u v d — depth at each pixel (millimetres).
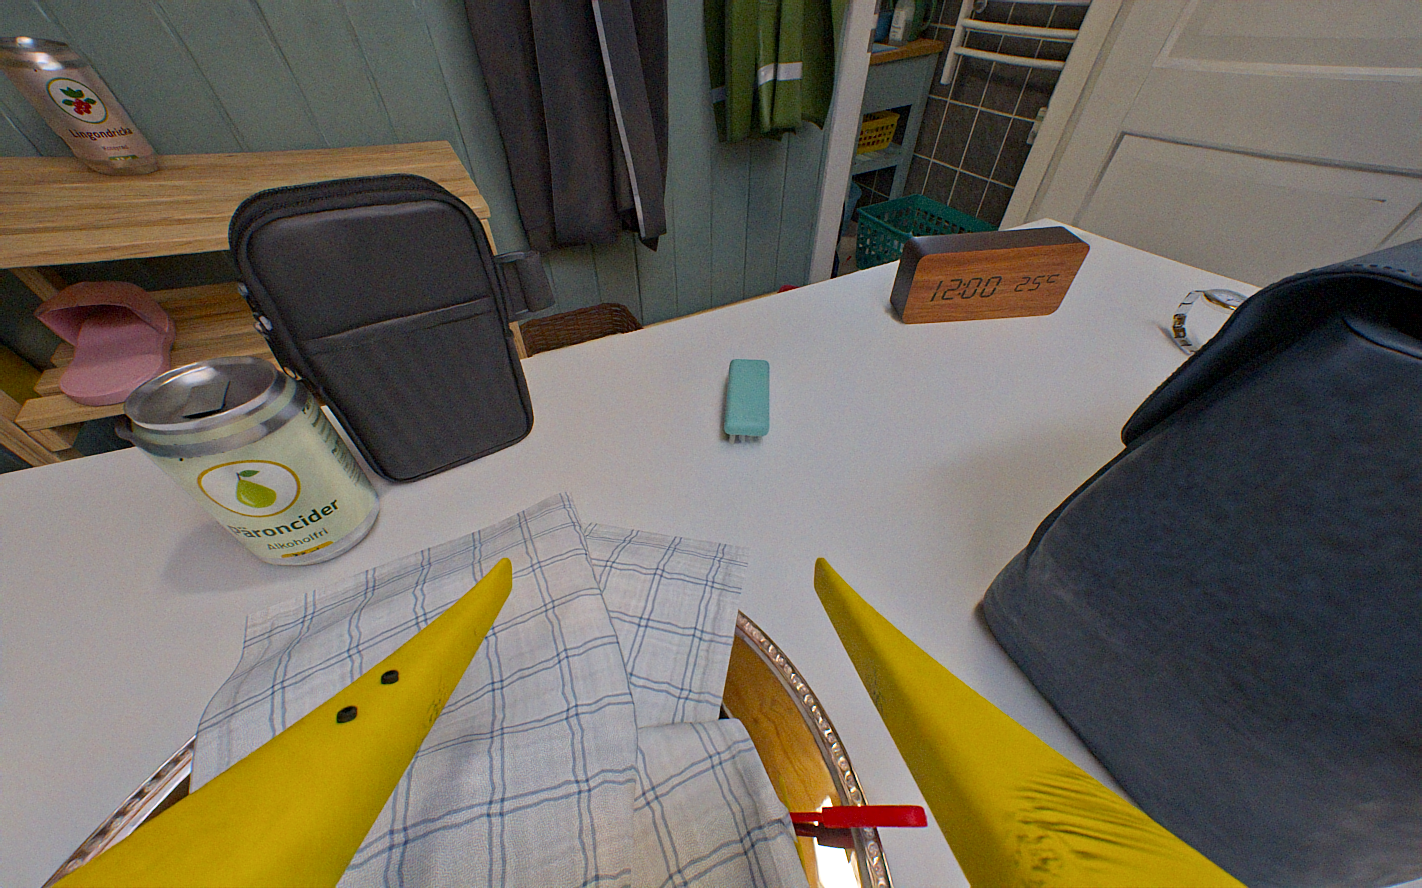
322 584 337
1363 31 1196
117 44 768
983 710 112
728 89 996
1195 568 201
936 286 523
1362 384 170
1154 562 210
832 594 169
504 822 199
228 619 323
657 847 212
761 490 388
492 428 398
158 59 785
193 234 643
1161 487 208
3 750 282
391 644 278
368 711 109
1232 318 188
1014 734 106
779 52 975
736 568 327
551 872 192
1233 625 194
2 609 334
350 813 97
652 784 230
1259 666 190
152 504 385
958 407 454
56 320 743
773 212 1316
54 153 801
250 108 839
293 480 303
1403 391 165
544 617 275
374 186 291
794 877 217
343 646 281
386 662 124
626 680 255
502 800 203
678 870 205
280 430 289
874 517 370
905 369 493
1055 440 424
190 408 278
